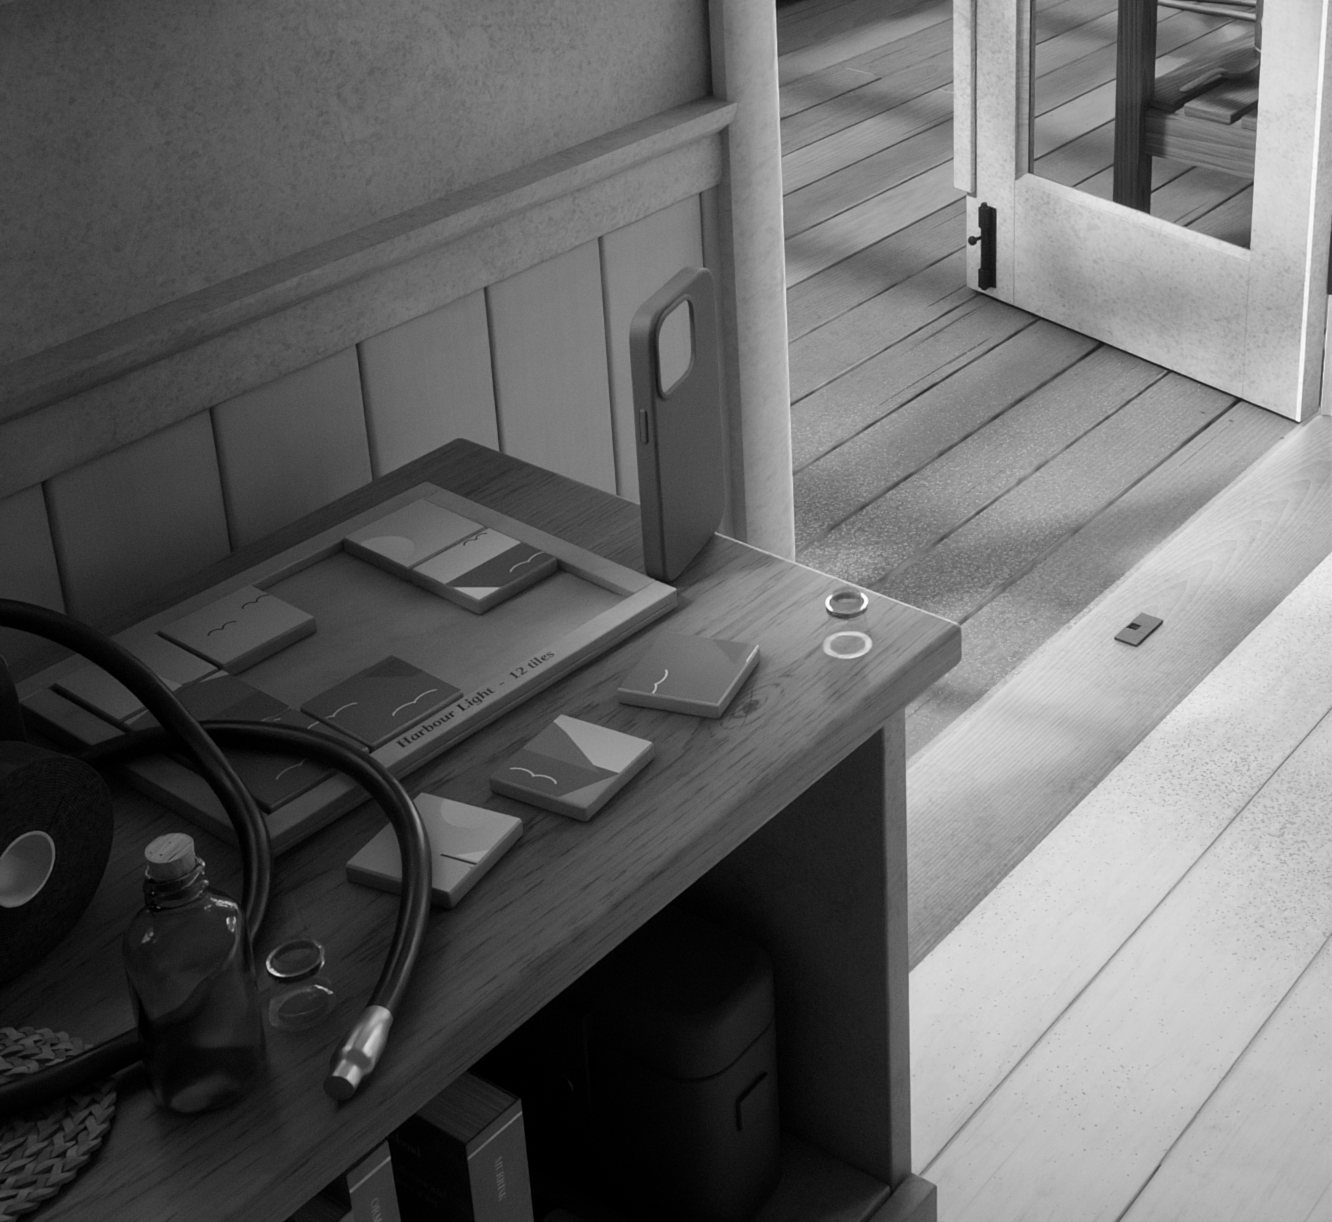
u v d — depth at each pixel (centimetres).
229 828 86.1
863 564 247.5
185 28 104.0
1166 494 265.4
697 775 91.9
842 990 112.7
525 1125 114.8
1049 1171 165.5
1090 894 195.6
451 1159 93.3
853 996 112.4
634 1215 112.5
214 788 86.3
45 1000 78.2
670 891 87.3
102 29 100.1
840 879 109.9
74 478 103.1
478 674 97.6
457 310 122.8
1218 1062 176.8
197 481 109.5
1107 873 198.4
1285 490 266.3
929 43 435.7
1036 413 284.5
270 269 110.7
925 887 194.9
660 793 90.7
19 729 88.2
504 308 126.2
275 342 111.2
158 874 70.8
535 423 130.6
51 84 98.4
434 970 80.4
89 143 100.8
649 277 136.9
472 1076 96.0
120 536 106.2
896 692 99.5
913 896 193.7
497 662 98.5
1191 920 192.8
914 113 395.1
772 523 151.9
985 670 228.4
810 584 106.5
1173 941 190.2
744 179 140.5
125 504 106.0
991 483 266.4
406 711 93.4
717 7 135.7
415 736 92.1
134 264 104.4
